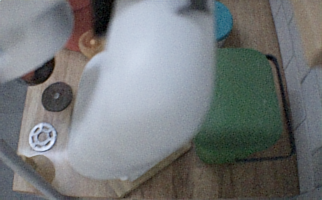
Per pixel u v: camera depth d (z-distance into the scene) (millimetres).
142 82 187
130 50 195
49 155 657
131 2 213
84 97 386
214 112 506
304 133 601
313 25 188
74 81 731
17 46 267
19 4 229
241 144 483
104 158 263
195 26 206
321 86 524
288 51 693
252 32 779
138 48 193
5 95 1741
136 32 198
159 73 187
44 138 673
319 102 534
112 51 206
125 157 246
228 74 535
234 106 510
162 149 228
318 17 190
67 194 622
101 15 246
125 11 213
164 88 186
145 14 203
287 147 653
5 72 309
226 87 524
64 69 745
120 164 268
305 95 599
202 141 487
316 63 196
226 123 498
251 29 783
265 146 482
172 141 216
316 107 547
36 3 230
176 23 200
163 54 190
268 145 482
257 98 515
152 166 628
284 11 705
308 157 575
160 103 187
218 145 484
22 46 267
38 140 671
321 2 195
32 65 298
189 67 193
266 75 533
